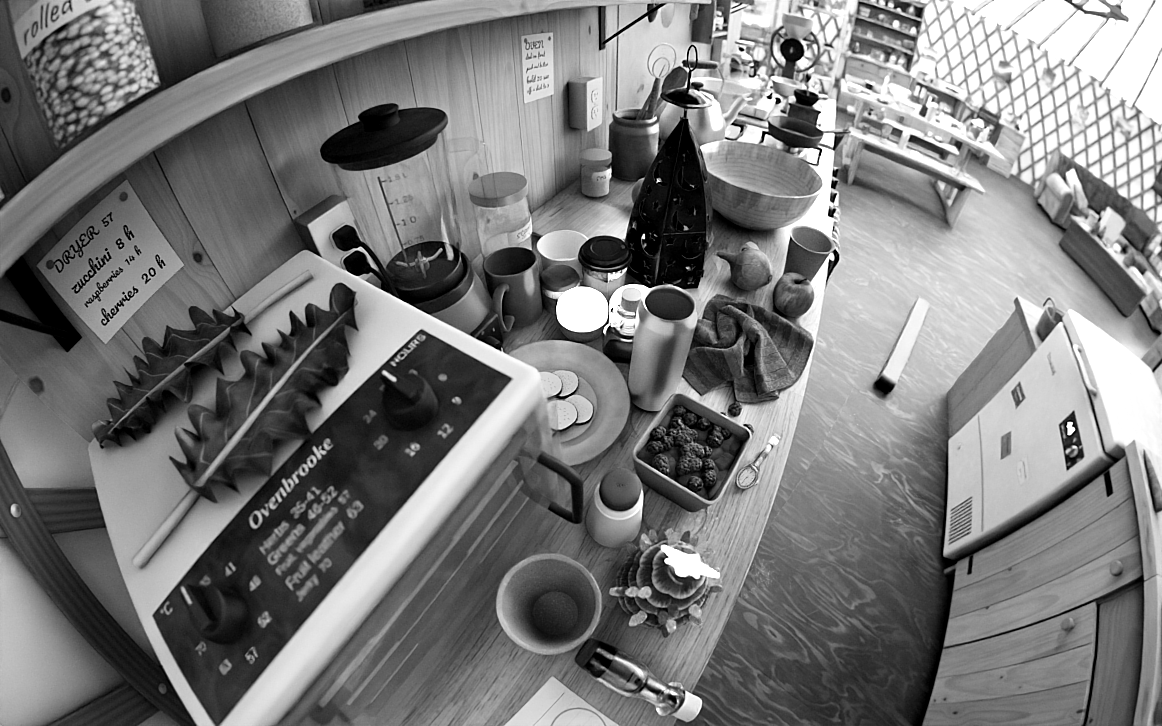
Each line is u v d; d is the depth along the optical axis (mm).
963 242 2465
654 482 427
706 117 991
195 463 203
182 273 322
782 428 502
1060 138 3089
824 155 1192
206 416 225
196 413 219
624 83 990
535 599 365
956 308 1928
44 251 173
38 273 172
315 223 412
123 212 240
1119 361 555
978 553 838
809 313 649
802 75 4809
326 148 349
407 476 221
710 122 997
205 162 302
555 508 379
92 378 247
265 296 340
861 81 2900
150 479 202
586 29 756
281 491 209
